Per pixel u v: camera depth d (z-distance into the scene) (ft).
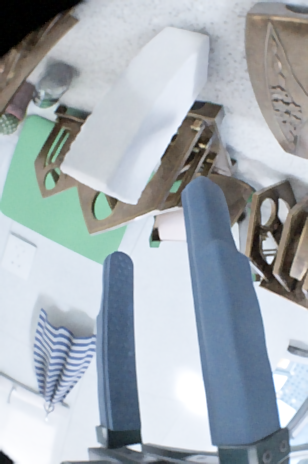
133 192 0.434
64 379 1.577
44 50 0.296
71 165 0.314
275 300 2.140
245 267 0.276
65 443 1.805
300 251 0.277
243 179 1.057
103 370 0.341
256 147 0.712
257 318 0.244
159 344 1.921
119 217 0.618
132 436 0.306
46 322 1.534
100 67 0.532
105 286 0.420
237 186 1.036
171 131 0.455
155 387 1.966
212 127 0.598
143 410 1.971
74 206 1.508
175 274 1.879
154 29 0.333
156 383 1.963
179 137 0.603
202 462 0.210
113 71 0.544
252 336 0.225
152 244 1.132
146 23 0.317
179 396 2.039
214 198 0.318
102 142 0.313
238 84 0.446
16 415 1.629
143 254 1.798
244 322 0.224
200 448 2.221
